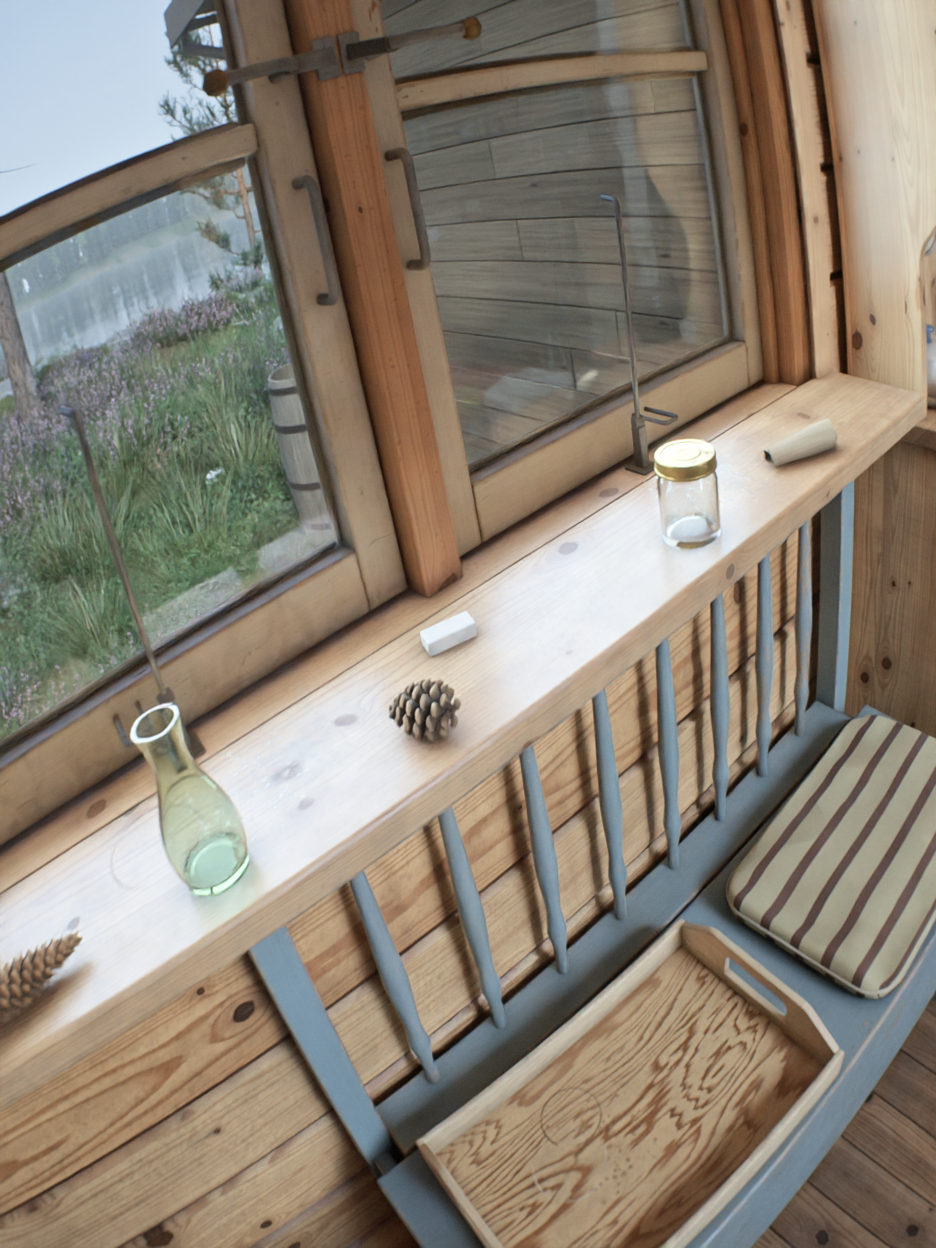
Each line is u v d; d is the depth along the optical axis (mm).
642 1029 845
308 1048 704
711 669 968
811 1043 746
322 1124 829
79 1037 429
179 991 468
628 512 799
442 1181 707
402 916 809
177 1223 734
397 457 688
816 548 1127
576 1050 845
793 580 1105
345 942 771
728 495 783
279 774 591
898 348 946
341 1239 916
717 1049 797
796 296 947
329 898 744
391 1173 768
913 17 695
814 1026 732
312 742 614
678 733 1022
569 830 936
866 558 1136
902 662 1141
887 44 747
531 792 808
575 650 634
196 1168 730
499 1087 797
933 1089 1039
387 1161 804
